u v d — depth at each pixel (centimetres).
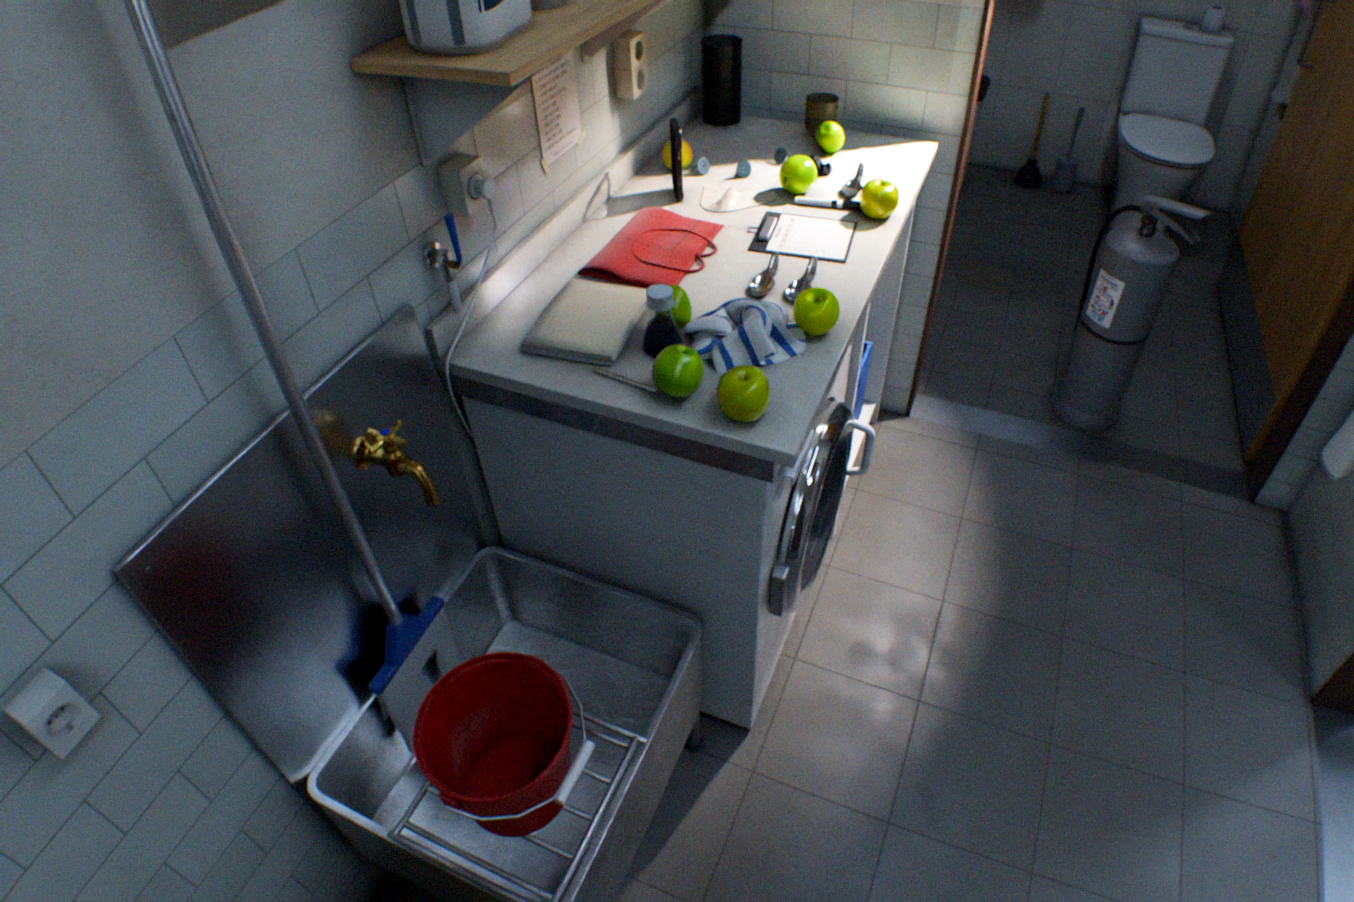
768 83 202.3
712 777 169.3
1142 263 206.1
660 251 152.3
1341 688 166.8
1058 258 320.5
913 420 250.7
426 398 130.3
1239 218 329.2
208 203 79.1
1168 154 288.9
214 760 105.8
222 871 111.2
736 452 116.6
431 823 141.5
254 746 112.9
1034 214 348.4
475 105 107.4
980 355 274.3
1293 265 223.6
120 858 92.8
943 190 201.9
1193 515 217.9
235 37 82.6
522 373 127.4
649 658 160.2
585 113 156.5
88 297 75.1
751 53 199.0
